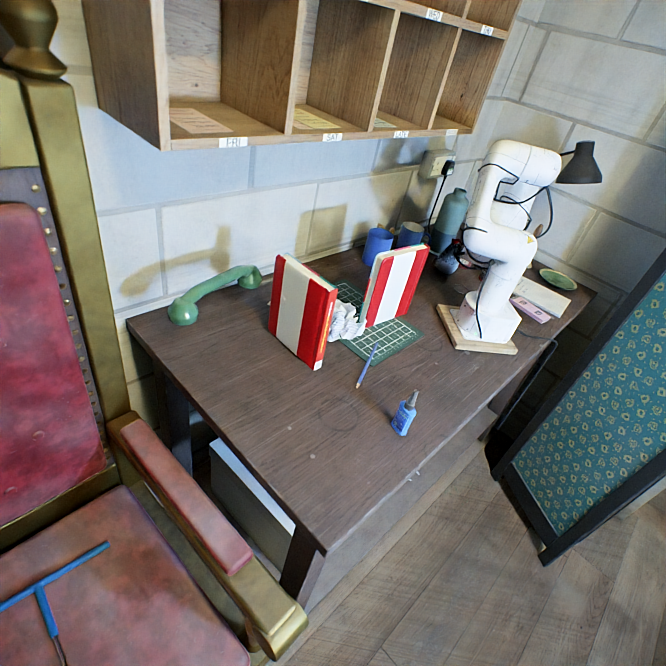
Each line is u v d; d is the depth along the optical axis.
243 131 0.663
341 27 0.793
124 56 0.544
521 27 1.367
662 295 1.182
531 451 1.664
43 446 0.762
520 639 1.391
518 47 1.423
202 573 0.943
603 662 1.390
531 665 1.339
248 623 0.746
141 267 0.877
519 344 1.149
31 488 0.797
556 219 1.590
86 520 0.933
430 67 0.917
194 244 0.938
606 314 1.586
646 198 1.379
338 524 0.652
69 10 0.571
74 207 0.596
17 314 0.597
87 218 0.618
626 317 1.276
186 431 1.158
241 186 0.940
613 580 1.618
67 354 0.693
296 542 0.776
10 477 0.747
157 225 0.848
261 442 0.741
